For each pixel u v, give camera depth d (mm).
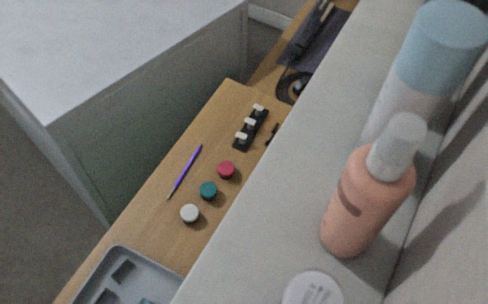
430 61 280
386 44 497
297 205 387
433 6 284
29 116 1064
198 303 340
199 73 1204
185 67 1139
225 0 1137
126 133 1138
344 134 429
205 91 1287
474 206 232
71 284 790
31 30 1065
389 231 375
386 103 335
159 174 915
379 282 351
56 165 1557
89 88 970
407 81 305
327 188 396
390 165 246
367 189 262
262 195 392
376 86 463
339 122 437
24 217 1799
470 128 332
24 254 1715
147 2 1128
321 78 468
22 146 1985
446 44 266
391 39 502
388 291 343
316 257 362
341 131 431
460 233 233
